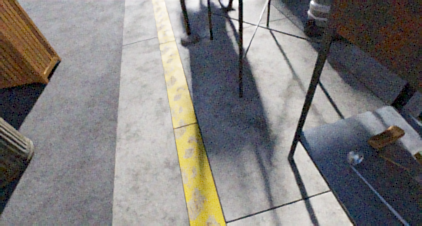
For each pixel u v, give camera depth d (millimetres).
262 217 905
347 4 475
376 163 772
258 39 1802
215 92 1446
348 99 1261
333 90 1323
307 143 862
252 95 1384
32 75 1705
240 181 1022
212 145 1175
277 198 948
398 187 710
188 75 1603
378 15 411
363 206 687
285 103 1304
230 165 1083
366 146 820
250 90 1416
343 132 873
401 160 768
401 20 373
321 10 1539
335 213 879
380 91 1270
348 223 850
